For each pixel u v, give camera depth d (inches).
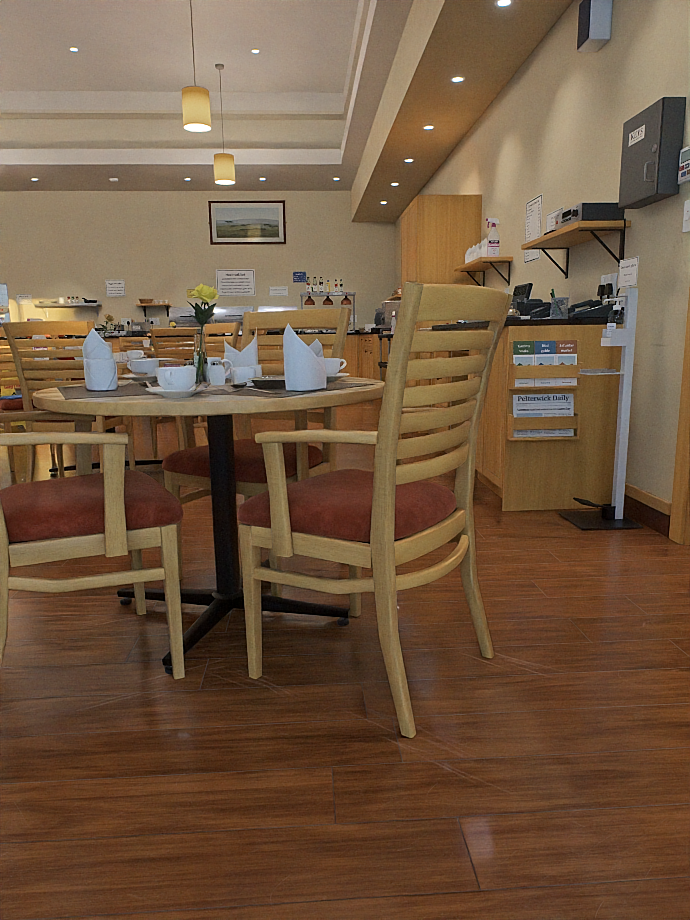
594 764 51.33
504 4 140.10
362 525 55.76
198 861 42.42
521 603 82.08
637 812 46.14
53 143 341.95
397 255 403.20
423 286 48.07
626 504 120.66
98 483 67.93
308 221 405.66
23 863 42.48
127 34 268.69
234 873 41.43
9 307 404.46
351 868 41.67
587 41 124.06
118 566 97.68
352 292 392.79
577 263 140.77
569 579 89.79
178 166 340.93
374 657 68.91
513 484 123.96
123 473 58.14
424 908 38.69
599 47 126.71
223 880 40.91
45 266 401.24
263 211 402.56
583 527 111.98
